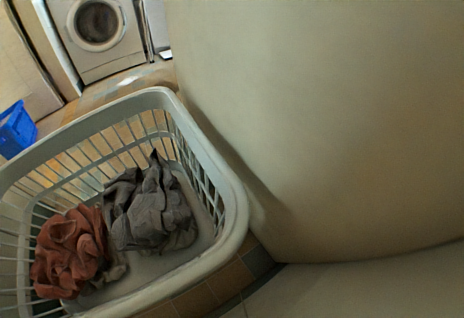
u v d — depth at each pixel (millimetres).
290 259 225
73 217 226
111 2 615
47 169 404
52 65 531
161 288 95
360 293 62
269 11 71
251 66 109
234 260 318
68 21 508
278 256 275
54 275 140
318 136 88
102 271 223
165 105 312
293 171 125
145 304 84
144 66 1084
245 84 127
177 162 433
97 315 66
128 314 76
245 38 99
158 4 947
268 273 275
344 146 75
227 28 108
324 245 127
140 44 990
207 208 327
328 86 68
